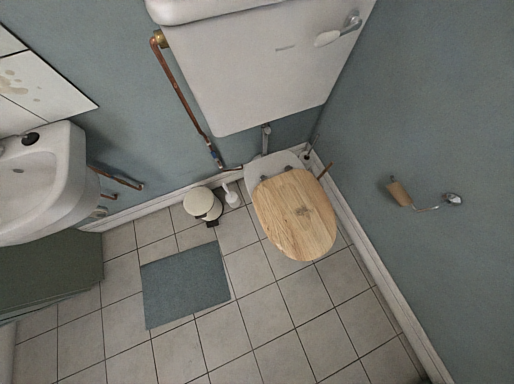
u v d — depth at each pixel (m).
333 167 1.023
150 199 1.044
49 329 0.941
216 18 0.249
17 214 0.478
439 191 0.511
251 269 1.052
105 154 0.604
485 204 0.418
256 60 0.337
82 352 0.902
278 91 0.438
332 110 0.837
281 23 0.291
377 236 0.870
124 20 0.328
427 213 0.573
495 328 0.494
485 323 0.516
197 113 0.611
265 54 0.332
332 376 0.858
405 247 0.719
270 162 0.868
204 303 0.979
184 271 1.044
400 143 0.573
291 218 0.711
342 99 0.747
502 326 0.474
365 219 0.914
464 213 0.469
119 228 1.152
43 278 0.750
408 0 0.408
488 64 0.331
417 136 0.513
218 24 0.257
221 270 1.044
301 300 0.987
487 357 0.546
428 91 0.444
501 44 0.307
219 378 0.860
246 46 0.304
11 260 0.672
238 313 0.967
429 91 0.442
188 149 0.770
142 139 0.614
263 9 0.262
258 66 0.351
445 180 0.485
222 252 1.091
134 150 0.644
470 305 0.542
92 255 1.019
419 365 0.867
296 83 0.437
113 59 0.376
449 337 0.664
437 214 0.542
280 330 0.935
